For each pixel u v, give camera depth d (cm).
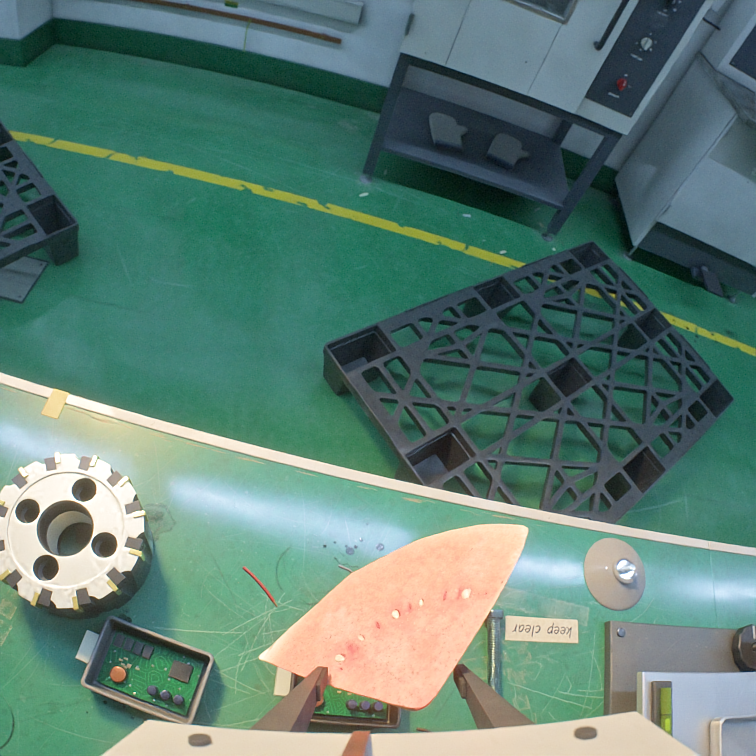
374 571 29.2
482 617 23.4
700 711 40.1
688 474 168.2
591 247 201.4
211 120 203.1
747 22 154.9
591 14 134.2
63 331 136.6
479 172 197.2
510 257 202.3
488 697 18.5
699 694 41.0
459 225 204.6
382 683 22.9
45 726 32.2
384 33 204.7
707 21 171.8
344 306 167.4
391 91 171.2
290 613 42.9
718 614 52.8
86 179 168.9
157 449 47.4
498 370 153.1
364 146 217.9
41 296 140.2
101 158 176.2
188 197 176.0
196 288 156.4
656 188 204.4
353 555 47.1
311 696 19.9
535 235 214.8
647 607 51.3
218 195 180.1
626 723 12.2
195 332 148.2
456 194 215.5
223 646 39.9
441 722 40.7
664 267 231.4
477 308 168.2
